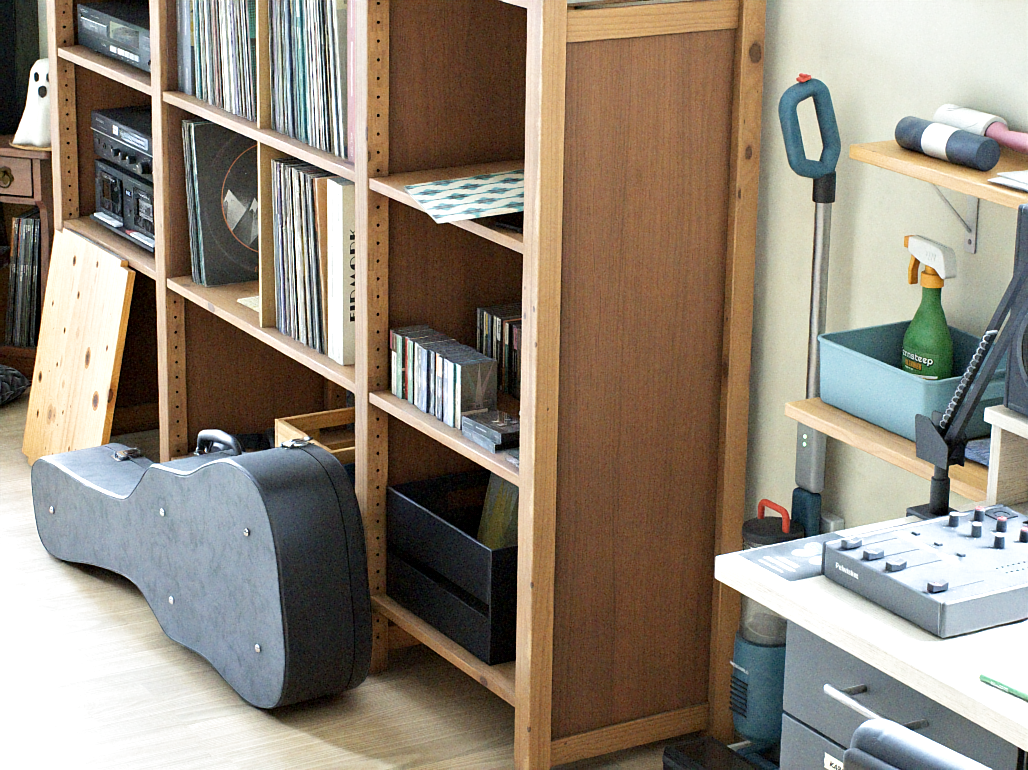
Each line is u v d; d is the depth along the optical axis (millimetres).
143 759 4261
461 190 4182
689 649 4283
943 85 3716
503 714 4453
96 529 4908
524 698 4127
